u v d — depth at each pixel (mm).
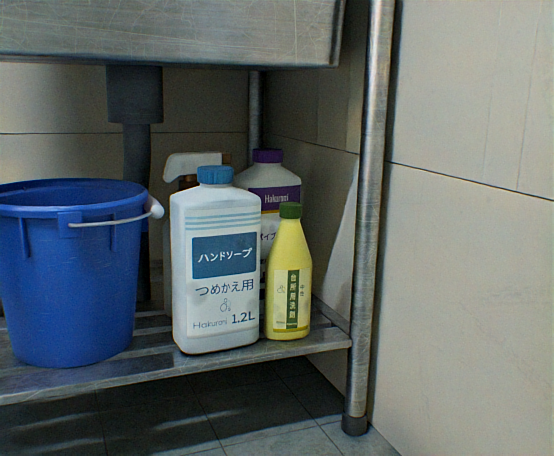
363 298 789
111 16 621
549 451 554
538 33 531
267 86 1159
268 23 688
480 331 632
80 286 677
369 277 782
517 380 586
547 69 525
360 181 757
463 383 664
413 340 751
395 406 802
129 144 878
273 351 768
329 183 939
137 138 875
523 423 583
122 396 927
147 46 643
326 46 725
